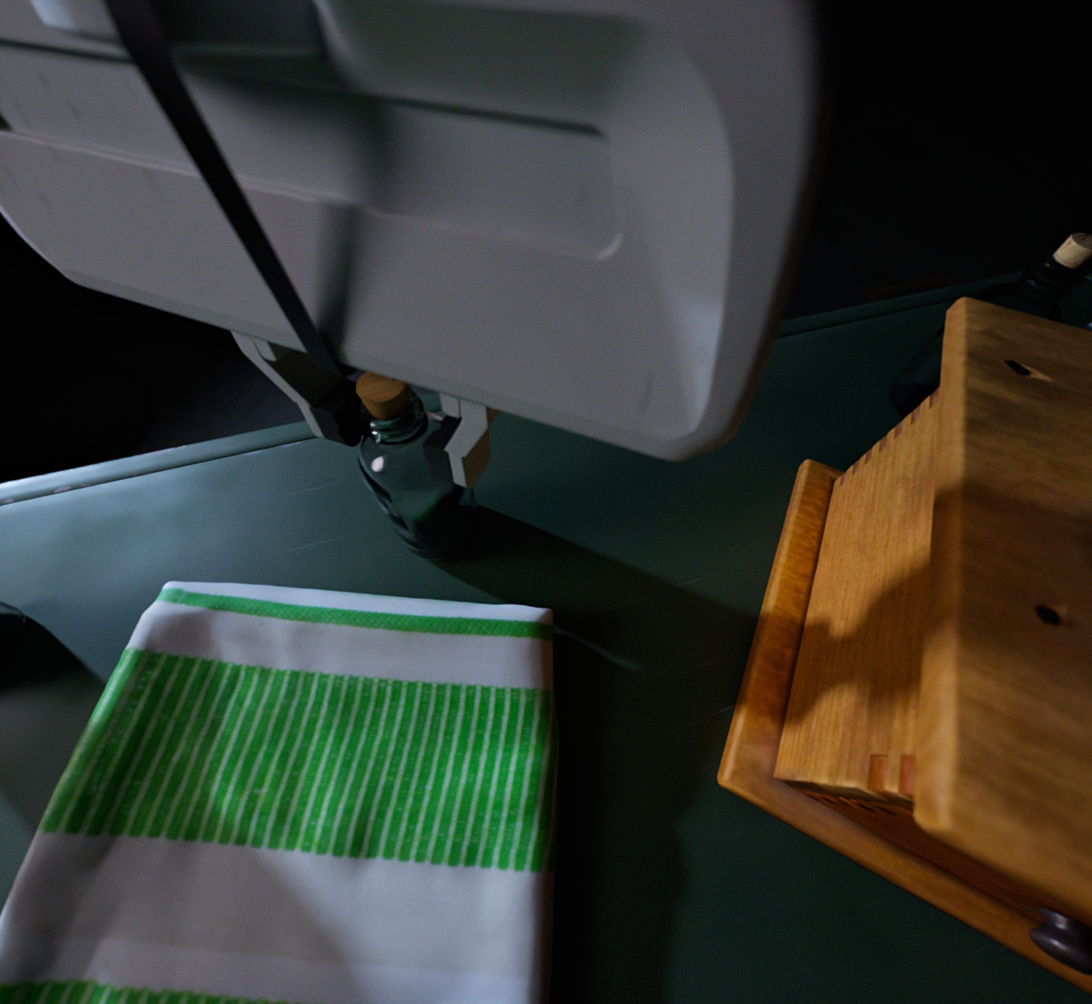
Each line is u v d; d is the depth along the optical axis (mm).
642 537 220
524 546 216
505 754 158
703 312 64
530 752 158
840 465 247
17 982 124
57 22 59
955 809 75
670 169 54
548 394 90
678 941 145
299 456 240
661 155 54
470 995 130
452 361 93
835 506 212
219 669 166
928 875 147
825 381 281
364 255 83
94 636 189
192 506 222
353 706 165
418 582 205
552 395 90
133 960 131
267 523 219
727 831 160
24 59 82
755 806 164
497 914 138
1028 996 140
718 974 141
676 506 230
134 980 129
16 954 126
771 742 166
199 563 207
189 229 94
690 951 144
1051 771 78
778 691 175
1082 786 77
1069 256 188
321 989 129
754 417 263
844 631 156
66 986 127
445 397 114
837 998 139
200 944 134
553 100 55
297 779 155
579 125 58
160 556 208
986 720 82
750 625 199
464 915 139
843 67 3111
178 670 163
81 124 88
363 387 132
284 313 97
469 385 97
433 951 134
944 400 131
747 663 187
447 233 73
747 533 223
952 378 133
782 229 52
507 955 133
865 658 138
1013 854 72
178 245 99
